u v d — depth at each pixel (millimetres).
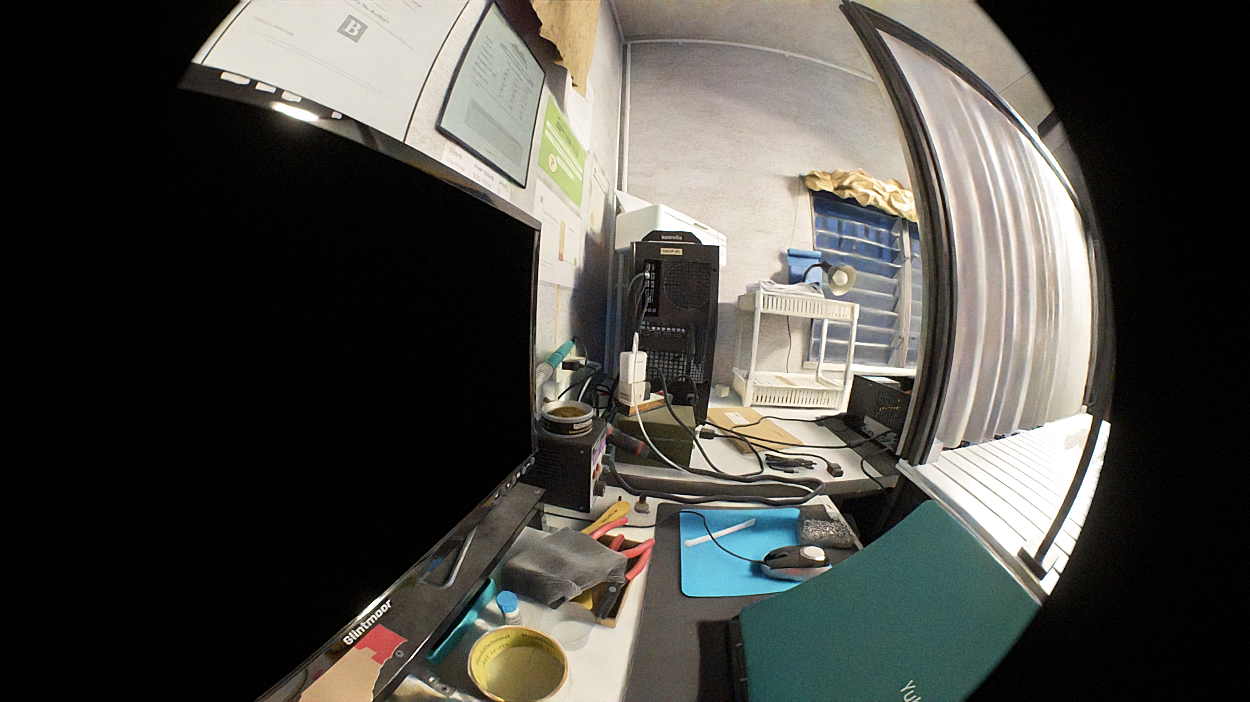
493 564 214
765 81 858
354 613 69
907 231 804
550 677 128
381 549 109
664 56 945
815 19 467
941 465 217
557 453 383
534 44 327
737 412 783
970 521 96
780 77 830
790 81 821
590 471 376
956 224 214
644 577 268
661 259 643
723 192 1014
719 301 1080
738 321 1026
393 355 138
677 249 631
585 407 450
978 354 221
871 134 758
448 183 159
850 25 172
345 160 80
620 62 956
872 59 178
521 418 304
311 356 84
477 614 183
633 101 1027
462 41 186
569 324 727
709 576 257
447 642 131
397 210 124
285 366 70
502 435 265
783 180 942
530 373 319
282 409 67
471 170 295
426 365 166
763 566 251
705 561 283
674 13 723
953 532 81
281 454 63
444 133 229
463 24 170
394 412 138
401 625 108
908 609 63
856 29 158
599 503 422
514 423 289
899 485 267
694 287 638
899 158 732
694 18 736
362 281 111
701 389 659
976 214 183
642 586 254
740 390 931
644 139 1050
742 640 145
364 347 117
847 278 795
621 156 1083
